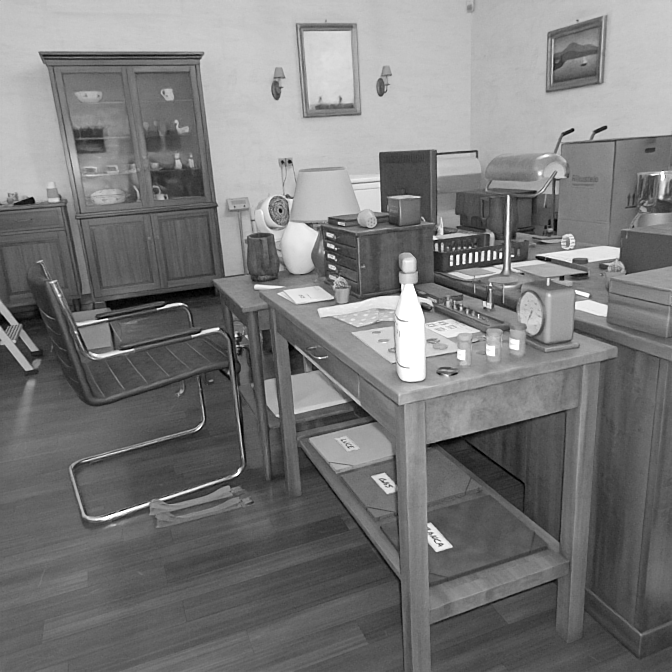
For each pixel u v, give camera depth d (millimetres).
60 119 4572
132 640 1554
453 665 1418
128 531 2011
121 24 4932
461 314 1482
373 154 5989
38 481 2370
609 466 1393
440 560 1421
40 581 1798
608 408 1365
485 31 5832
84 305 5301
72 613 1661
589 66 4718
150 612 1645
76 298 4855
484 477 2195
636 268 1609
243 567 1798
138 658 1497
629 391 1300
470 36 6046
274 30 5365
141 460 2482
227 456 2468
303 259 2446
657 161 4017
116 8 4892
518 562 1417
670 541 1344
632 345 1247
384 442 2004
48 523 2087
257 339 2092
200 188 5453
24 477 2408
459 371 1163
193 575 1778
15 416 3009
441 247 2322
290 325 1796
